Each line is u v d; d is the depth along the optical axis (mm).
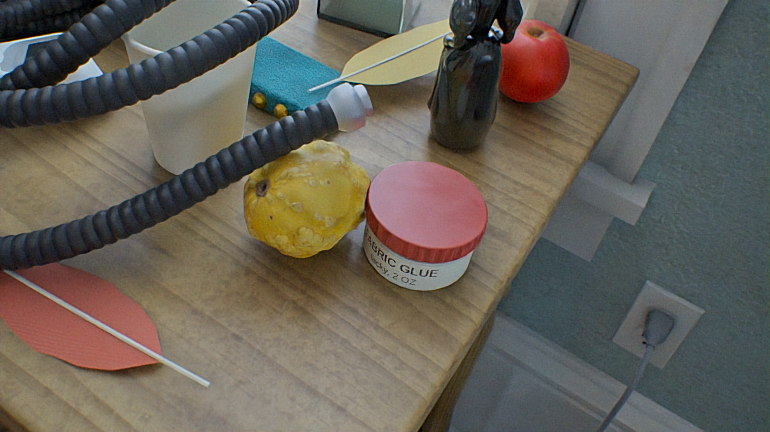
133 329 319
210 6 397
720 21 596
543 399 955
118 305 330
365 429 305
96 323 318
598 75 576
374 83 478
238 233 380
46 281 334
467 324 358
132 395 300
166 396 302
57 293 329
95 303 328
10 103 301
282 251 351
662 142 684
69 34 323
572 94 547
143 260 355
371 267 377
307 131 332
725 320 751
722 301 741
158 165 410
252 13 342
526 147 483
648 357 746
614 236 774
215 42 324
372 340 341
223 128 385
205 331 330
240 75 367
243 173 331
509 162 467
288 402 309
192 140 382
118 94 306
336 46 544
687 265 742
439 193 372
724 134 646
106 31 328
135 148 418
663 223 731
